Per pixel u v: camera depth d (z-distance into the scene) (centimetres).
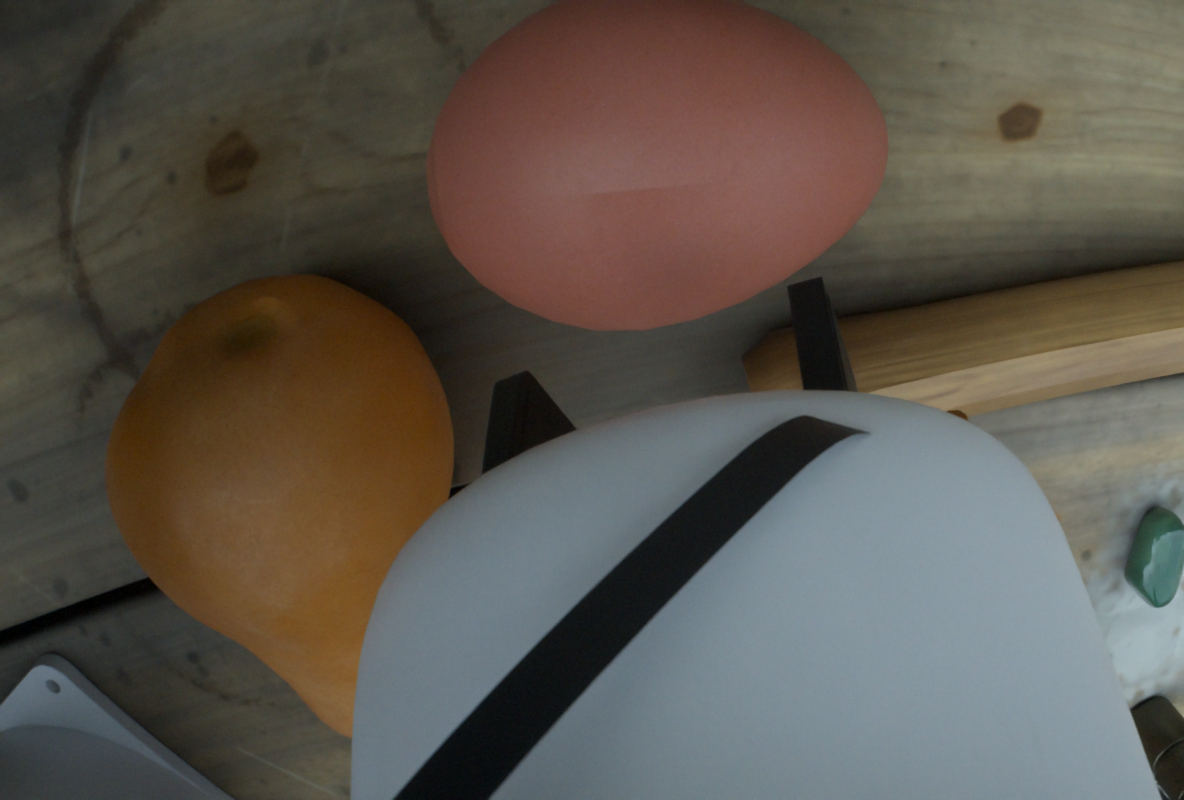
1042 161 16.5
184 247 8.7
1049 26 14.4
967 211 16.5
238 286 8.1
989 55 14.4
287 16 7.5
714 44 8.4
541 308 9.9
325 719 13.0
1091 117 16.2
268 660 10.4
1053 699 5.1
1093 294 16.2
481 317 13.0
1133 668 30.3
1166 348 16.6
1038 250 17.9
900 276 16.8
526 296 9.5
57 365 7.8
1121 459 23.3
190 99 7.2
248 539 7.6
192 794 13.7
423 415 10.0
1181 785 28.9
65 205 6.5
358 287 11.3
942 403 15.3
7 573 8.6
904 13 13.1
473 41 9.8
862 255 16.1
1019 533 5.9
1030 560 5.8
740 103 8.8
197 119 7.5
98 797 10.5
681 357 15.6
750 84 8.8
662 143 8.3
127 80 6.2
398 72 9.4
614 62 7.7
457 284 12.4
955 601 5.1
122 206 7.4
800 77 9.4
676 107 8.2
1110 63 15.5
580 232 8.6
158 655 12.2
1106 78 15.7
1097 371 16.3
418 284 11.9
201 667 13.1
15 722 9.6
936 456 5.8
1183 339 16.7
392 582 5.1
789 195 10.1
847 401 5.8
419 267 11.8
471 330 13.0
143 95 6.5
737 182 9.3
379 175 10.3
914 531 5.2
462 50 9.8
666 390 15.9
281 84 8.2
